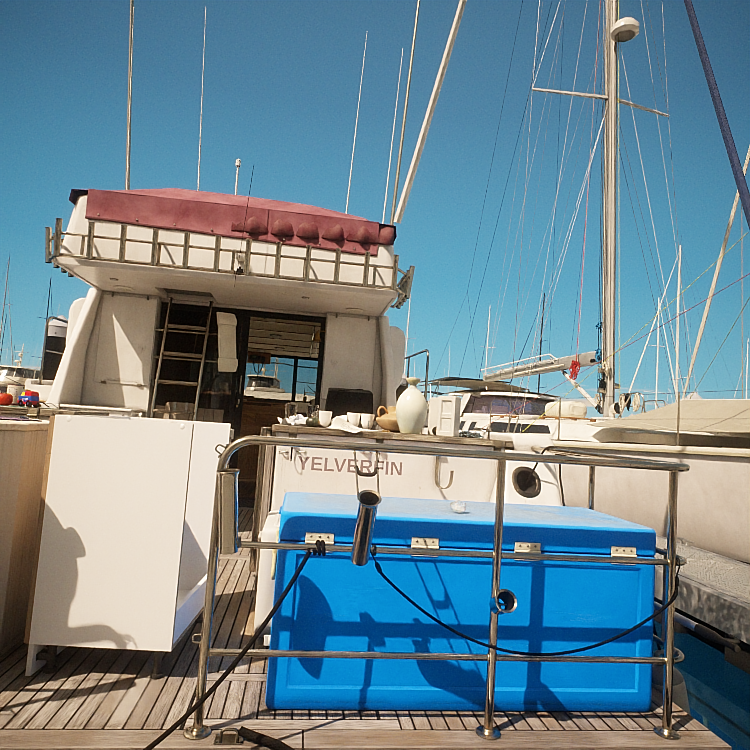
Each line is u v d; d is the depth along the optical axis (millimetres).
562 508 2208
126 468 1820
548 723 1696
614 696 1791
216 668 1907
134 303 5683
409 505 2002
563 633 1791
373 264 4877
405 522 1745
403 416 2947
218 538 1553
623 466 1718
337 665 1693
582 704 1776
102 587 1787
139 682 1772
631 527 1855
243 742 1487
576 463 1700
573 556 1682
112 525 1804
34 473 2022
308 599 1696
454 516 1820
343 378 5903
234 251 4725
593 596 1812
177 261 4768
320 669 1686
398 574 1736
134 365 5640
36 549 1791
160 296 5747
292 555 1694
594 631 1804
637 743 1618
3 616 1882
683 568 3973
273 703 1656
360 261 4979
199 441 2410
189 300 5853
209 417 5798
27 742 1421
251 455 6641
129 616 1784
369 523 1470
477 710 1736
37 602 1775
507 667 1760
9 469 1892
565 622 1794
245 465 6600
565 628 1793
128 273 4854
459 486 2919
